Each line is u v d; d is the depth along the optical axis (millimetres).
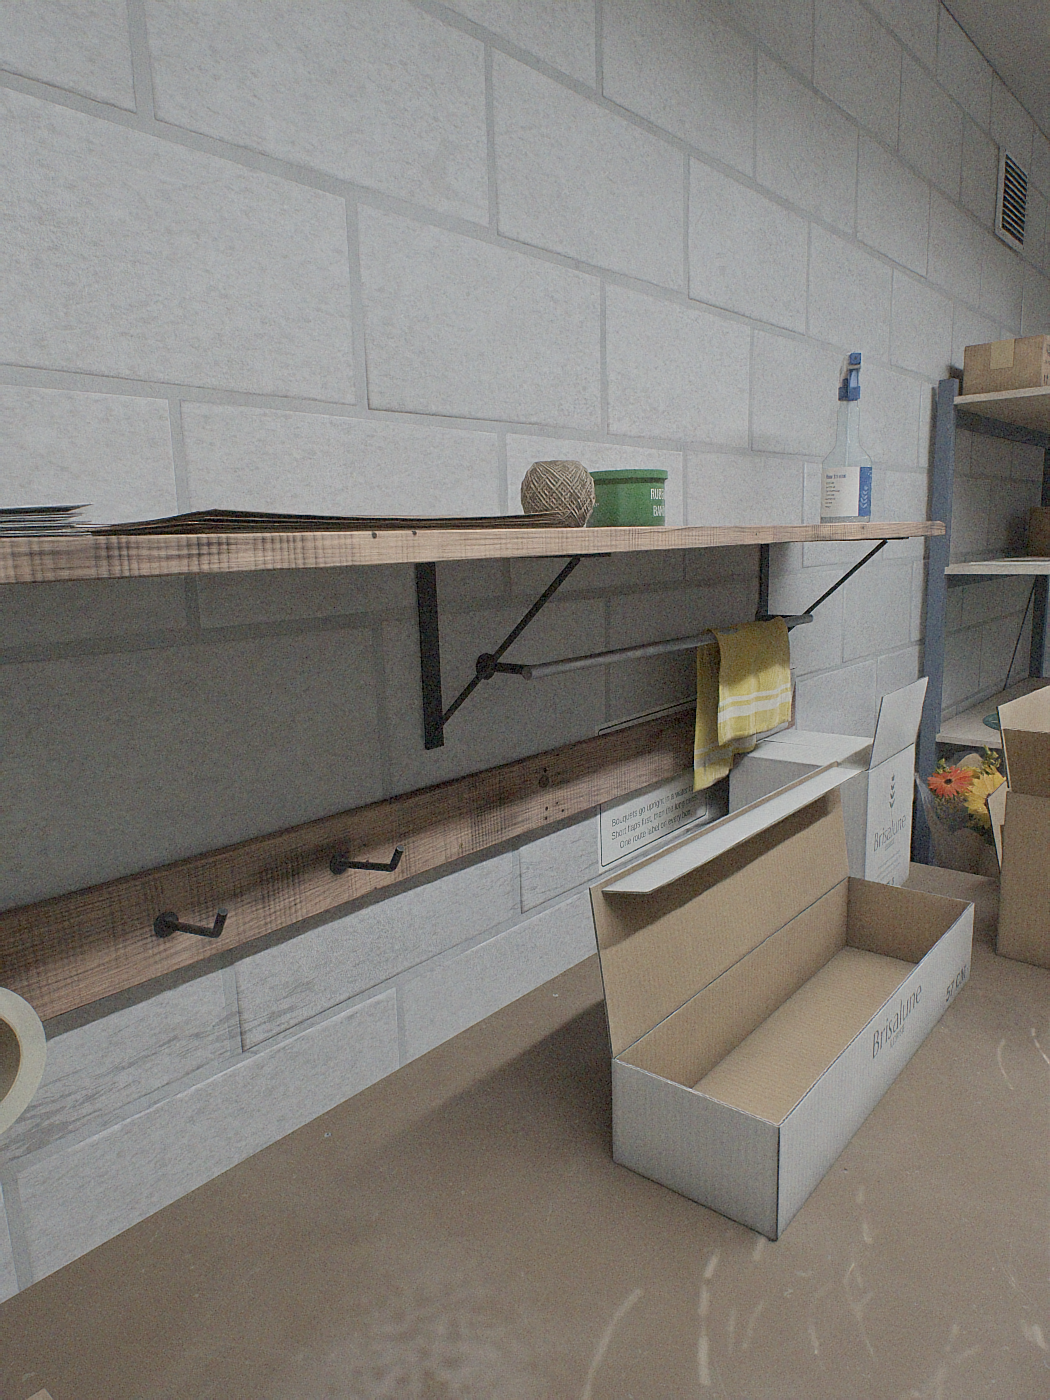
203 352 774
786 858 1123
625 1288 717
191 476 776
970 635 2537
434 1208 809
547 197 1075
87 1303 717
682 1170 810
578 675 1210
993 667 2753
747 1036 1062
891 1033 946
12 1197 725
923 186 1954
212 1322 697
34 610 693
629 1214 795
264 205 803
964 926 1138
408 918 1019
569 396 1141
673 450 1331
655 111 1215
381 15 876
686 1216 791
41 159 666
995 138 2281
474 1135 906
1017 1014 1101
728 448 1449
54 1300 721
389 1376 647
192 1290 727
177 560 499
